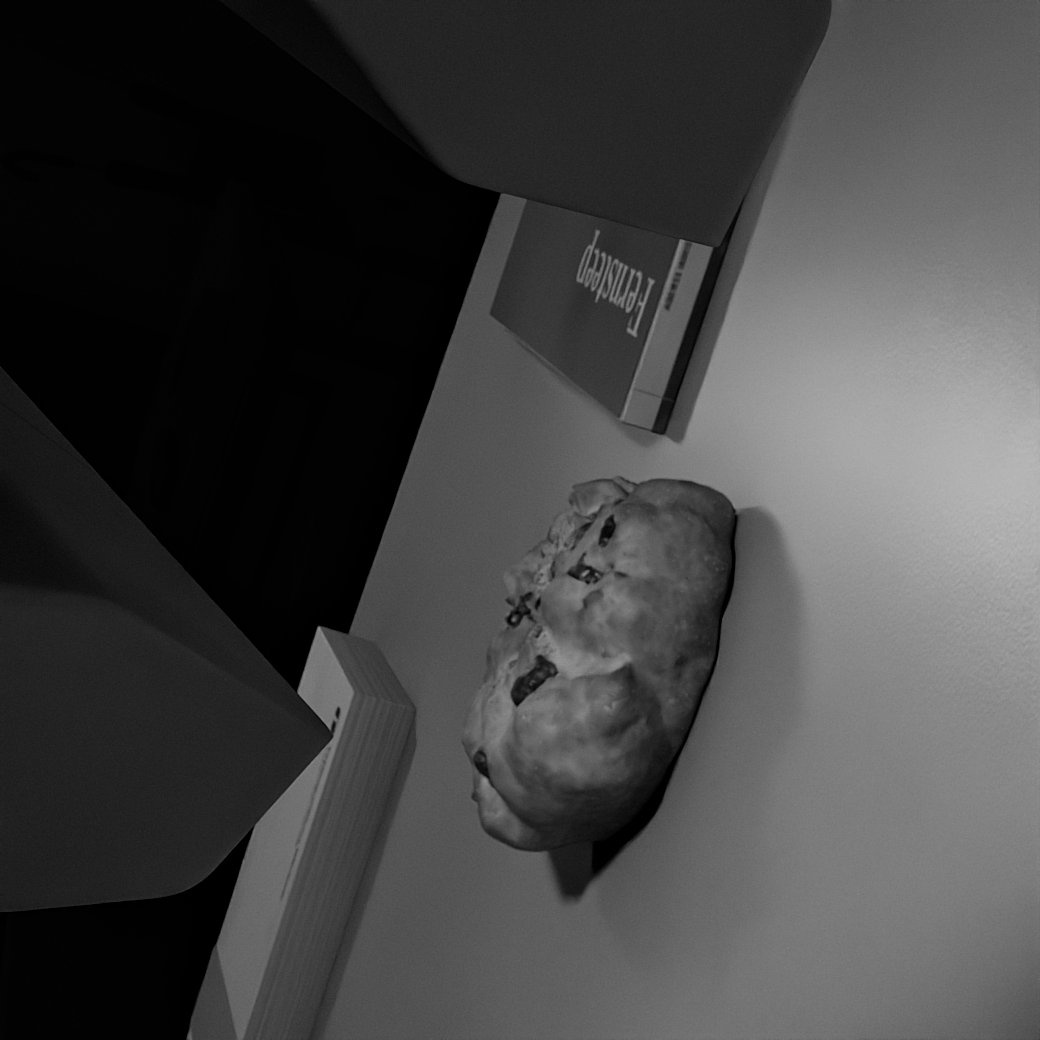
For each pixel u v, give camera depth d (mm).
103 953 2162
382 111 145
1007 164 541
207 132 6429
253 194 6468
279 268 2356
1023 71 547
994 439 506
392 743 927
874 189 616
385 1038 831
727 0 155
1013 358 509
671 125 157
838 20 682
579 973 659
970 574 499
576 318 806
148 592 163
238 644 174
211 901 2320
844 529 570
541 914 706
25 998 2049
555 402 860
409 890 858
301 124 6700
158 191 6532
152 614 156
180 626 161
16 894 158
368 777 927
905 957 477
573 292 820
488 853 776
